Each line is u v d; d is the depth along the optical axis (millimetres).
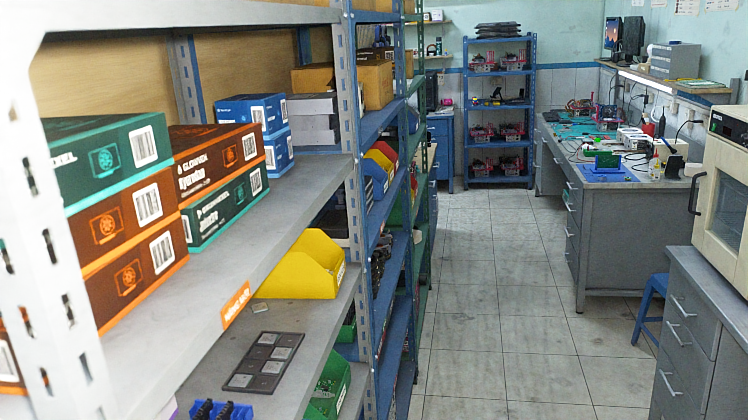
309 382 942
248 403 898
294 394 913
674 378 2016
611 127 4141
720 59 2881
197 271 707
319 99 1395
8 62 322
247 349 1054
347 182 1342
